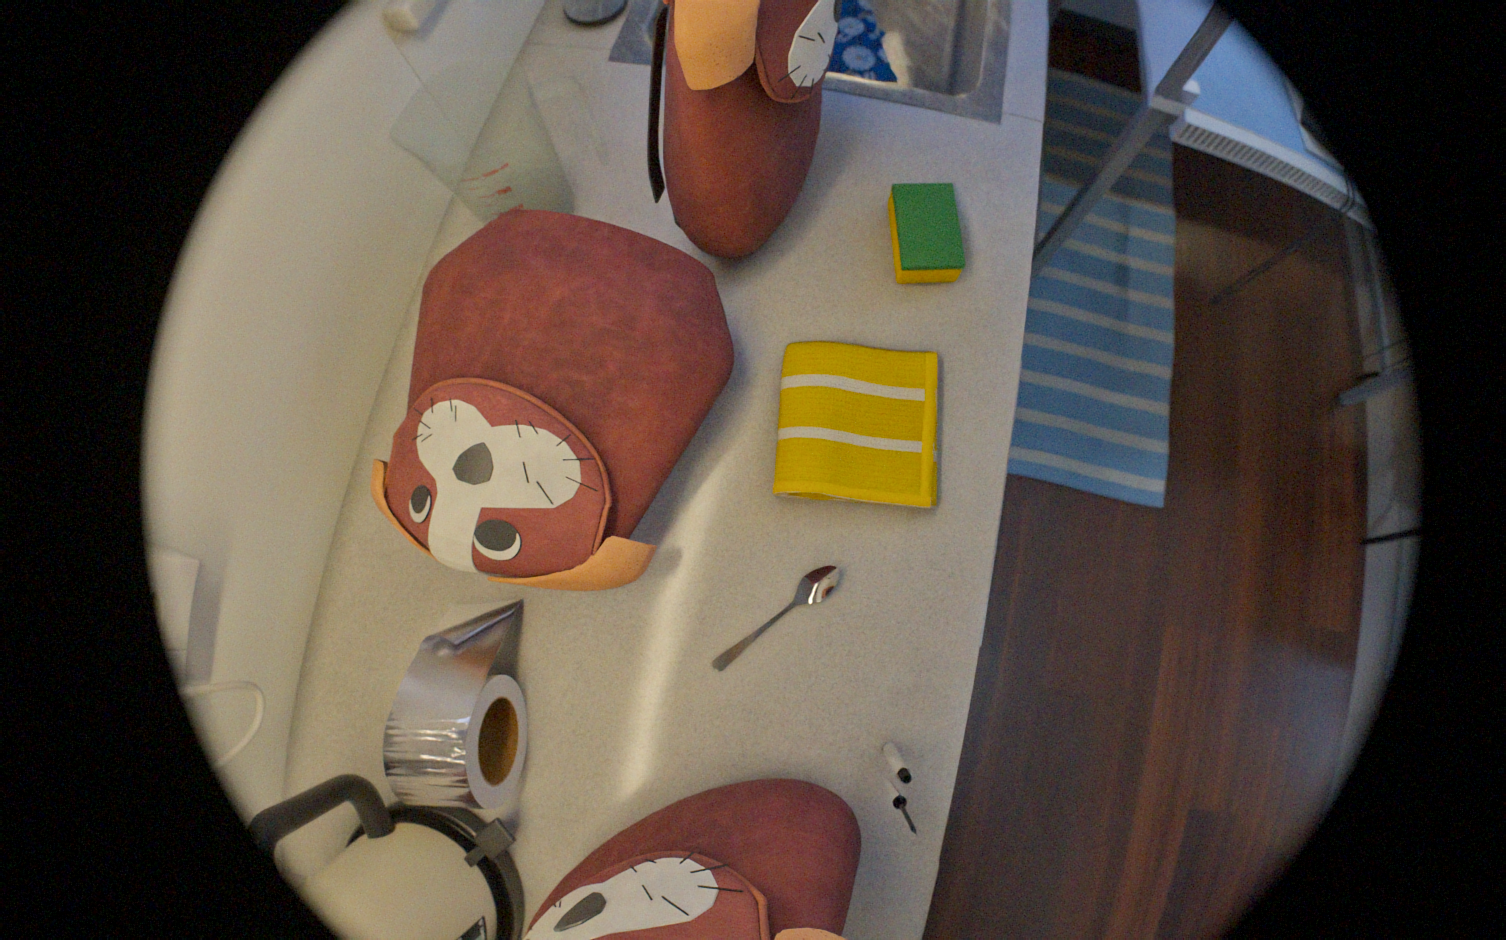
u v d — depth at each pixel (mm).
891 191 542
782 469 491
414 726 383
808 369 504
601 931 240
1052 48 1695
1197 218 1580
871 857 458
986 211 565
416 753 375
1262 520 1416
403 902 344
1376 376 1411
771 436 523
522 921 442
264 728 438
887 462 500
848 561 503
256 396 393
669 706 481
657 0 623
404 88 459
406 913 339
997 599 1384
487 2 524
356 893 325
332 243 434
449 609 495
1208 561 1397
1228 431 1460
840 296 548
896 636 491
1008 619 1375
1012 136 583
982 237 560
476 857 420
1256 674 1343
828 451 488
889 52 828
